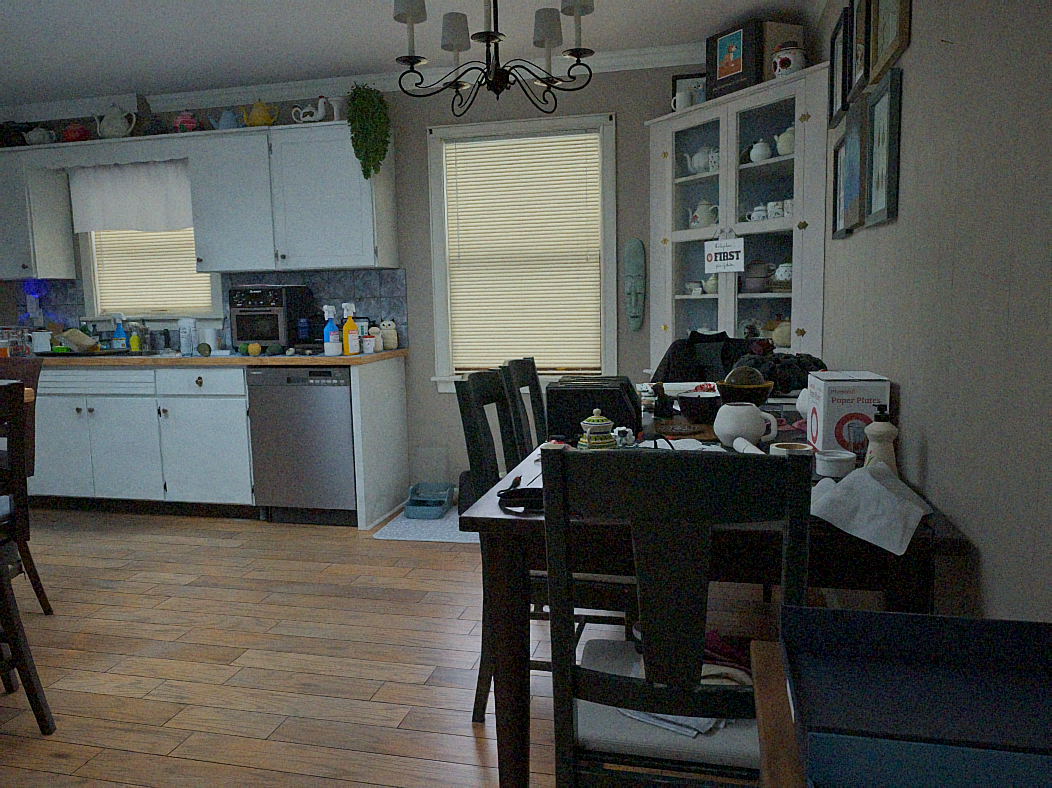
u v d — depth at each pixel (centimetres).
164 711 234.8
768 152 357.8
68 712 235.4
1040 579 109.7
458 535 401.4
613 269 429.7
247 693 244.6
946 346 154.9
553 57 419.9
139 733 223.0
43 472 461.2
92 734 223.0
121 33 368.8
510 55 416.3
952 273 151.3
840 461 180.0
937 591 159.8
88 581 347.9
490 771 201.4
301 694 243.3
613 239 427.7
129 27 361.1
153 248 499.1
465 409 214.2
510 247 445.5
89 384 446.5
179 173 475.7
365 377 414.3
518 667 162.0
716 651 147.2
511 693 163.2
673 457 108.6
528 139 443.7
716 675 139.1
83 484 455.5
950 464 151.7
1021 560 116.5
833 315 301.3
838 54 284.8
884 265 211.8
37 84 449.2
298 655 270.2
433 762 205.9
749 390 234.2
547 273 442.0
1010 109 122.1
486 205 445.3
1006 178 123.6
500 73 252.9
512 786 166.3
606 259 429.9
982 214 134.6
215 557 377.1
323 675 255.3
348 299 469.4
